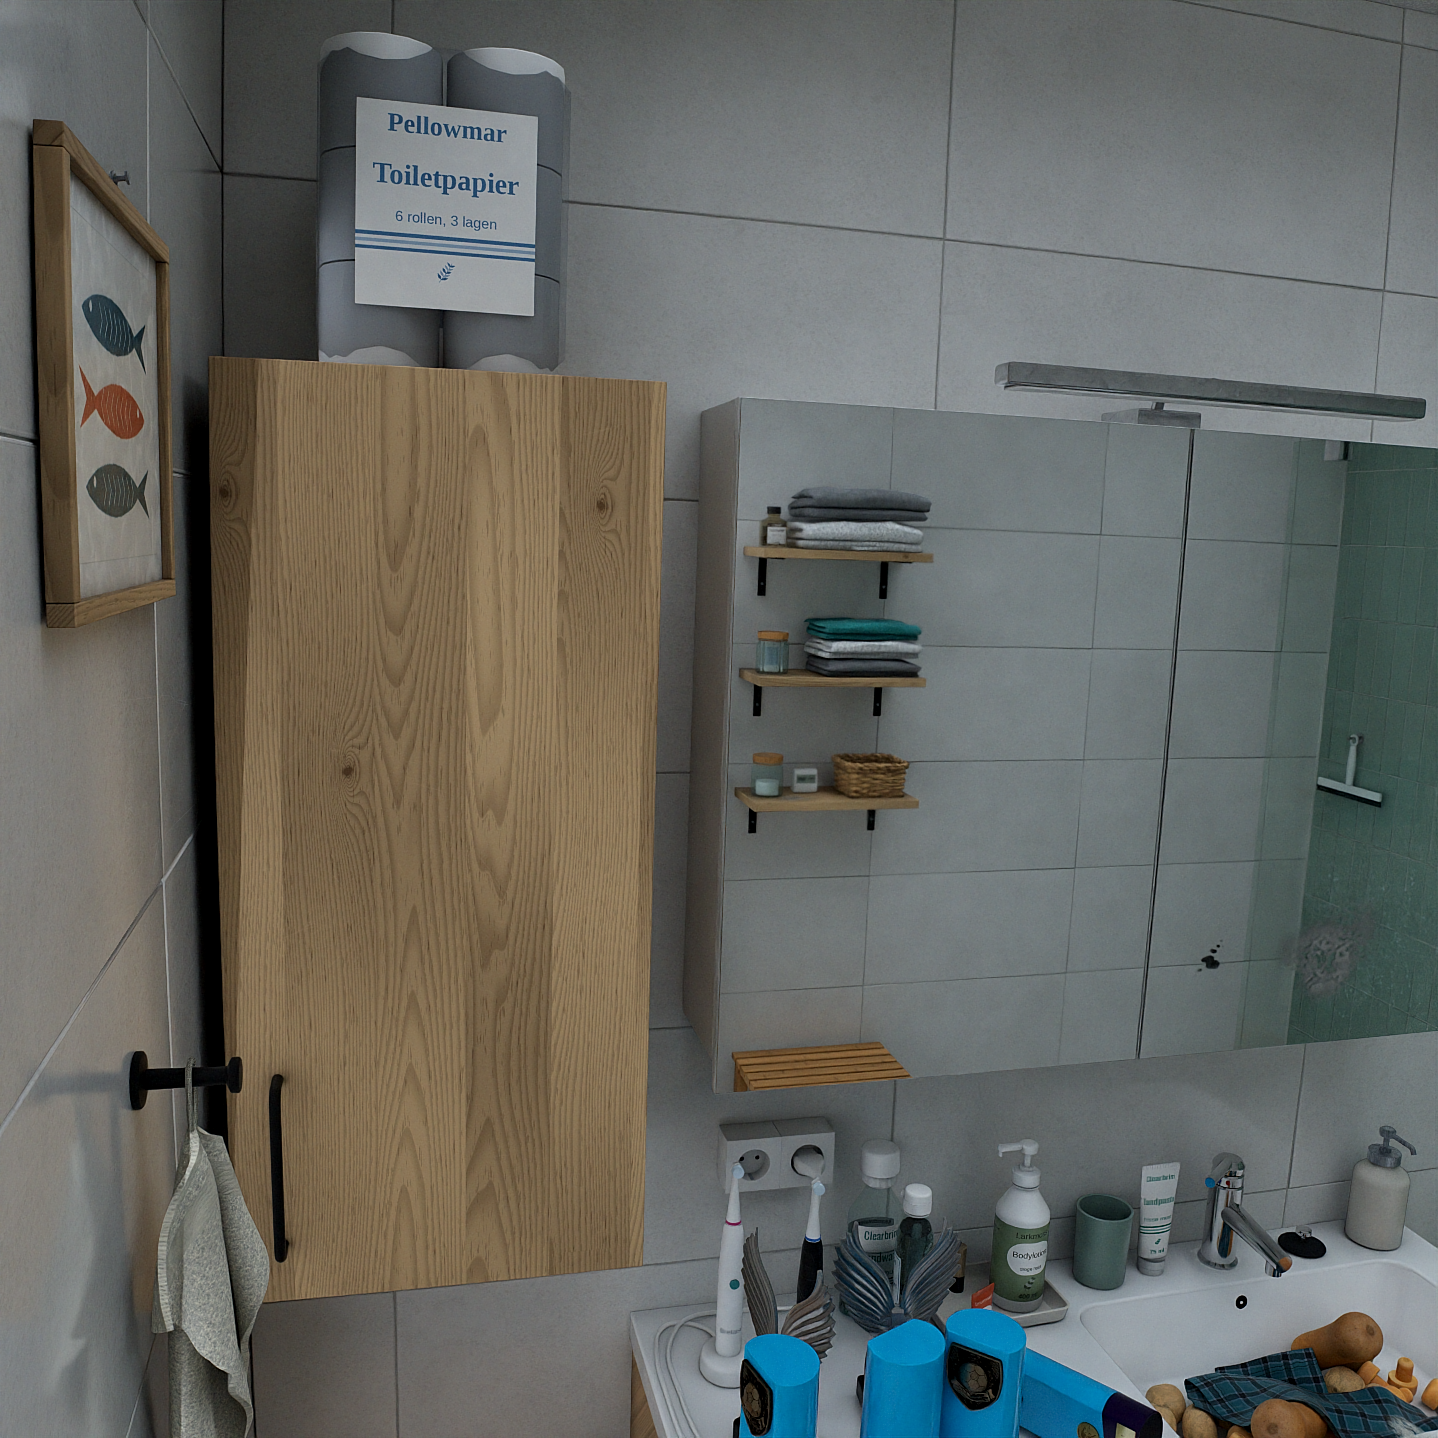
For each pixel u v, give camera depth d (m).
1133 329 1.477
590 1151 1.189
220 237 1.212
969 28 1.375
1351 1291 1.646
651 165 1.315
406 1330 1.445
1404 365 1.576
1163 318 1.484
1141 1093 1.644
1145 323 1.479
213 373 1.007
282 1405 1.423
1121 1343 1.559
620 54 1.290
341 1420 1.443
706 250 1.343
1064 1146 1.627
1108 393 1.242
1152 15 1.424
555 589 1.101
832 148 1.359
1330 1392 1.531
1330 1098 1.725
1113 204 1.447
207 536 1.152
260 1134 1.110
